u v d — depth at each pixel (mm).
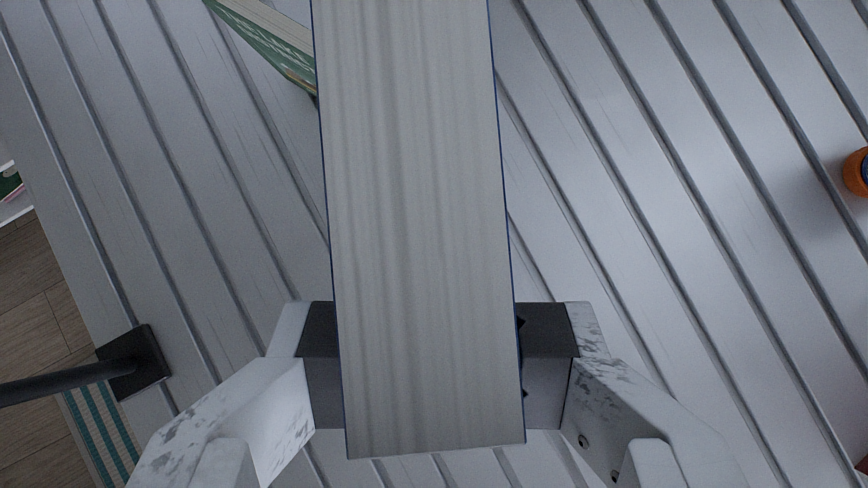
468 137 85
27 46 598
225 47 574
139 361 555
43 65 595
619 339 519
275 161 562
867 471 476
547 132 535
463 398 84
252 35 416
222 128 570
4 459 1509
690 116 522
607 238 524
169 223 571
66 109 589
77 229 581
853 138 505
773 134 513
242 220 563
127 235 575
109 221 578
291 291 566
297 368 90
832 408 496
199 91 575
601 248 525
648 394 83
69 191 585
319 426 100
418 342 84
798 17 520
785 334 504
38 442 1501
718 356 516
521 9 555
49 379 444
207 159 570
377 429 83
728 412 506
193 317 563
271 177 562
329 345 94
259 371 88
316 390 95
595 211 527
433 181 84
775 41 517
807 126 510
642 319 518
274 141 568
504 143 539
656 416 79
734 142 523
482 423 84
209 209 567
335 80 84
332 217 84
